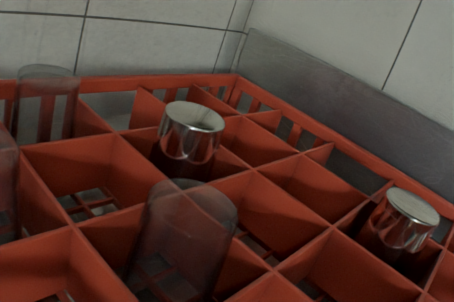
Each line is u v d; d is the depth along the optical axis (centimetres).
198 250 29.6
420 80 56.4
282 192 35.4
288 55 67.5
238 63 74.4
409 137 56.3
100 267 21.1
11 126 36.5
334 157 64.7
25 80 35.7
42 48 46.3
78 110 38.5
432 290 36.2
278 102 56.9
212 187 33.0
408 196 33.7
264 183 36.6
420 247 31.3
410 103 57.9
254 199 37.6
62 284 24.5
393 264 31.8
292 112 55.7
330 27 64.4
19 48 43.8
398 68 58.3
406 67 57.5
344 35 63.1
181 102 35.8
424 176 55.6
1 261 19.5
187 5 61.5
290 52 67.1
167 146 33.1
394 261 31.7
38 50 46.0
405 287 28.8
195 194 31.5
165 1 57.7
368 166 49.3
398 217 31.0
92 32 50.8
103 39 52.8
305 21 67.1
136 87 46.8
